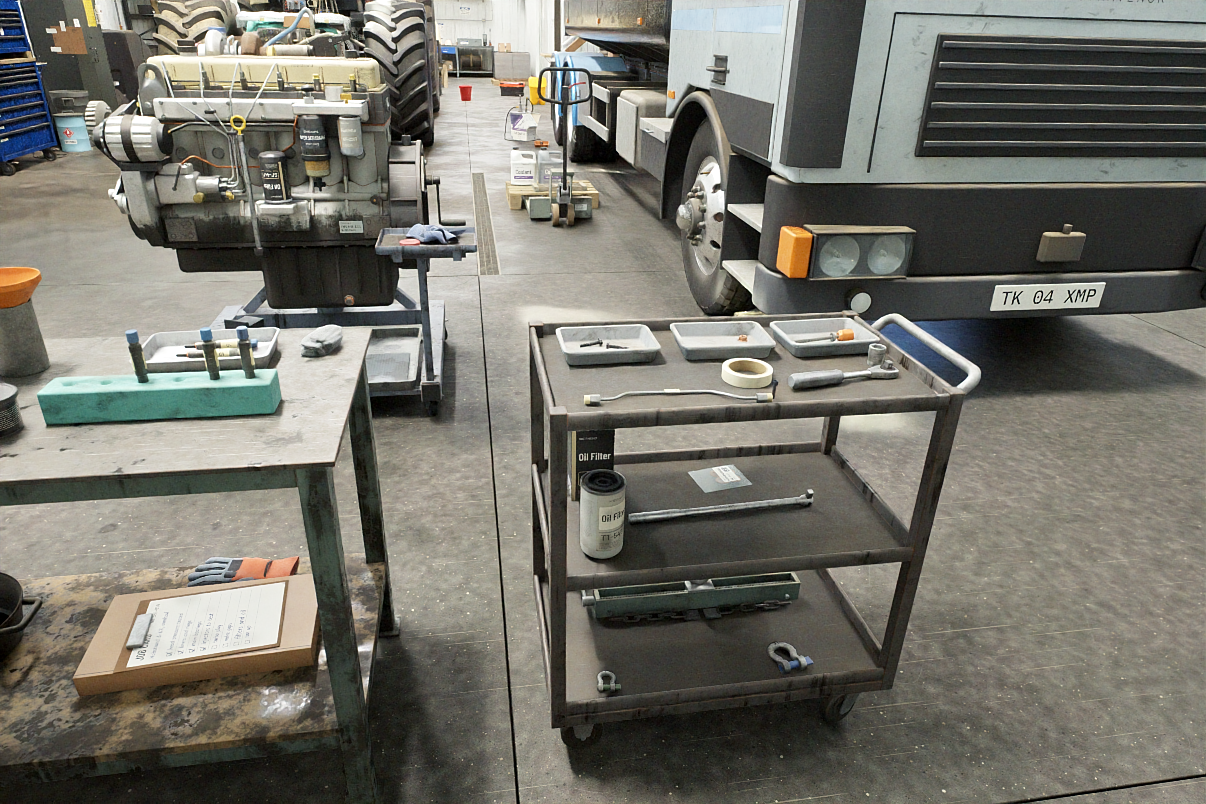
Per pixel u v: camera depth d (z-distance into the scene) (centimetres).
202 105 273.1
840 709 185.8
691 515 177.5
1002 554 252.2
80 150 920.0
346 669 148.7
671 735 184.5
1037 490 288.3
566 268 533.7
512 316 444.0
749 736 184.8
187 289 472.6
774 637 192.0
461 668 201.9
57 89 953.0
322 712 158.2
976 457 309.6
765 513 180.4
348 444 306.2
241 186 289.7
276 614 176.0
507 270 525.8
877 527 176.5
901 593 170.5
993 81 295.1
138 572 196.2
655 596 196.7
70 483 124.3
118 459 126.2
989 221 318.4
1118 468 304.6
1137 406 356.5
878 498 182.6
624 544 168.3
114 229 597.7
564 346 164.8
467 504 270.4
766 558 165.1
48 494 124.4
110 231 592.0
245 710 158.2
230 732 153.3
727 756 179.6
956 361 161.8
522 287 493.0
